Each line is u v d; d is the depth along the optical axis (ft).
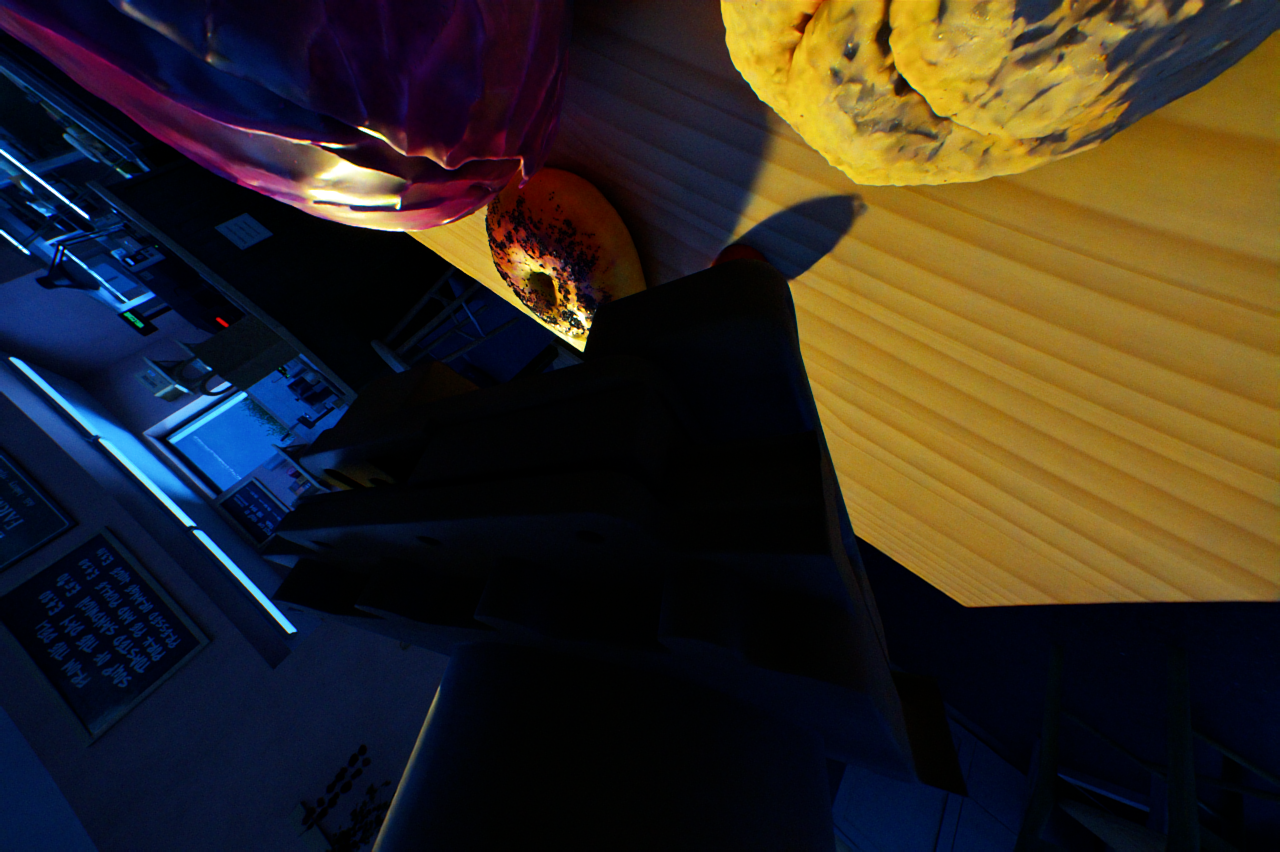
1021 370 0.519
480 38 0.324
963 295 0.496
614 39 0.537
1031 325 0.480
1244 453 0.463
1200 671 4.186
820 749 0.179
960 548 0.810
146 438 14.860
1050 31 0.241
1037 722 6.670
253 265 6.616
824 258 0.562
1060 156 0.312
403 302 7.461
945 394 0.598
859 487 0.861
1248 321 0.395
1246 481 0.480
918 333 0.558
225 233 6.873
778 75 0.346
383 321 7.355
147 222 6.742
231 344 6.109
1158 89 0.269
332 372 7.031
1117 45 0.239
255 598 10.813
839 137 0.335
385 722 8.833
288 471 13.903
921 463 0.715
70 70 0.365
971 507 0.720
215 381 15.925
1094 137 0.295
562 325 0.883
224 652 9.327
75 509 10.581
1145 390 0.467
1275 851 5.497
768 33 0.323
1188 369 0.437
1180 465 0.501
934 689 0.263
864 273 0.544
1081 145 0.300
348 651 9.358
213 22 0.280
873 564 6.283
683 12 0.473
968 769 7.751
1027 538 0.698
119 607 9.644
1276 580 0.538
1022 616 5.088
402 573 0.169
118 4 0.282
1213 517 0.523
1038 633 5.139
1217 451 0.474
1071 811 4.381
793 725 0.166
